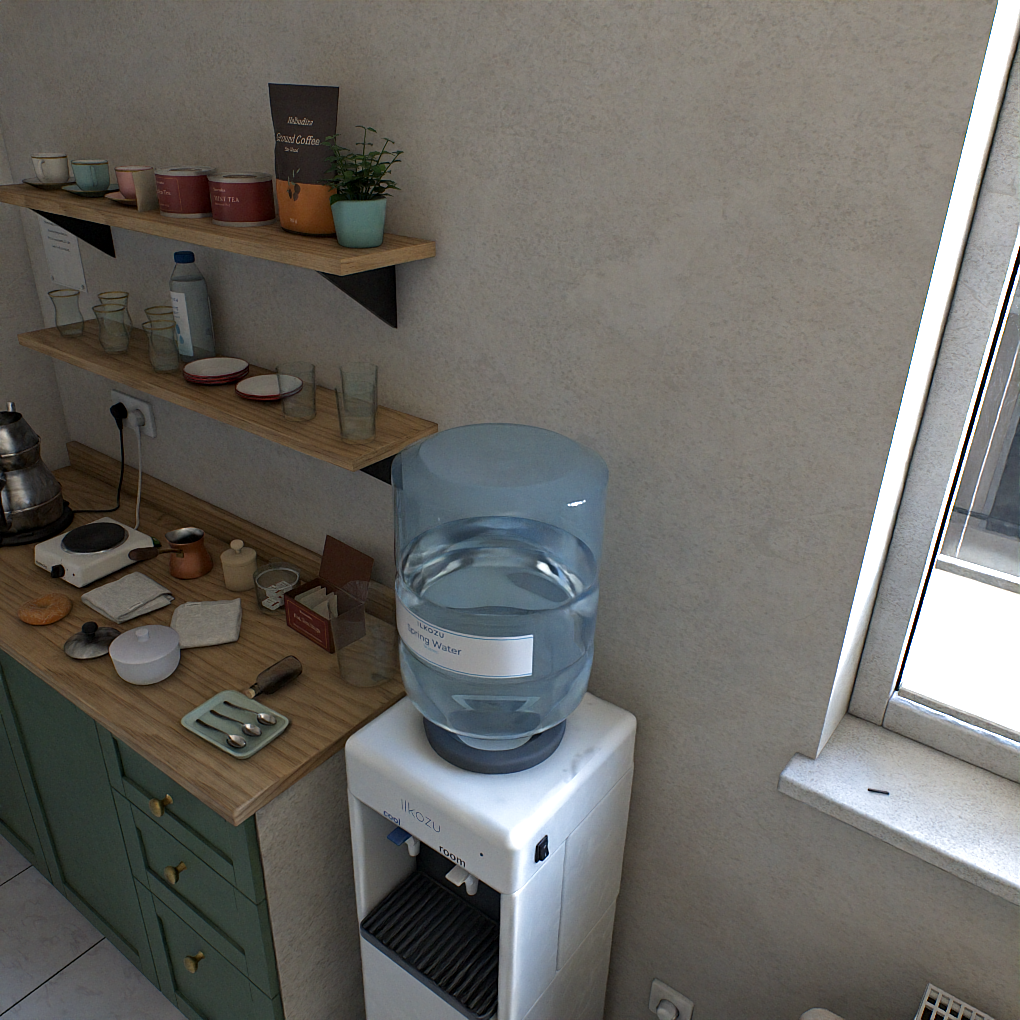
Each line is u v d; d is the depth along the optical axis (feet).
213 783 4.168
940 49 2.729
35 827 6.433
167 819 4.749
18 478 6.009
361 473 5.184
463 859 3.763
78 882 6.334
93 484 7.008
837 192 3.056
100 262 6.100
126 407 6.527
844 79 2.919
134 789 4.894
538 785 3.809
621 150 3.484
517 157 3.783
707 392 3.630
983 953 3.779
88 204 4.935
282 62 4.412
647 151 3.420
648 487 3.977
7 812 6.854
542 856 3.712
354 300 4.703
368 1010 4.888
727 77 3.142
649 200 3.487
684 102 3.266
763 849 4.325
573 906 4.277
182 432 6.237
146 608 5.406
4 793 6.706
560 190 3.713
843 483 3.415
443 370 4.490
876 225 3.018
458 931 4.513
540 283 3.941
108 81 5.325
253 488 5.939
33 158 5.342
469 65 3.766
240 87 4.656
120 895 5.829
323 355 5.016
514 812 3.668
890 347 3.131
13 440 5.923
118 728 4.509
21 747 5.924
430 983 4.199
